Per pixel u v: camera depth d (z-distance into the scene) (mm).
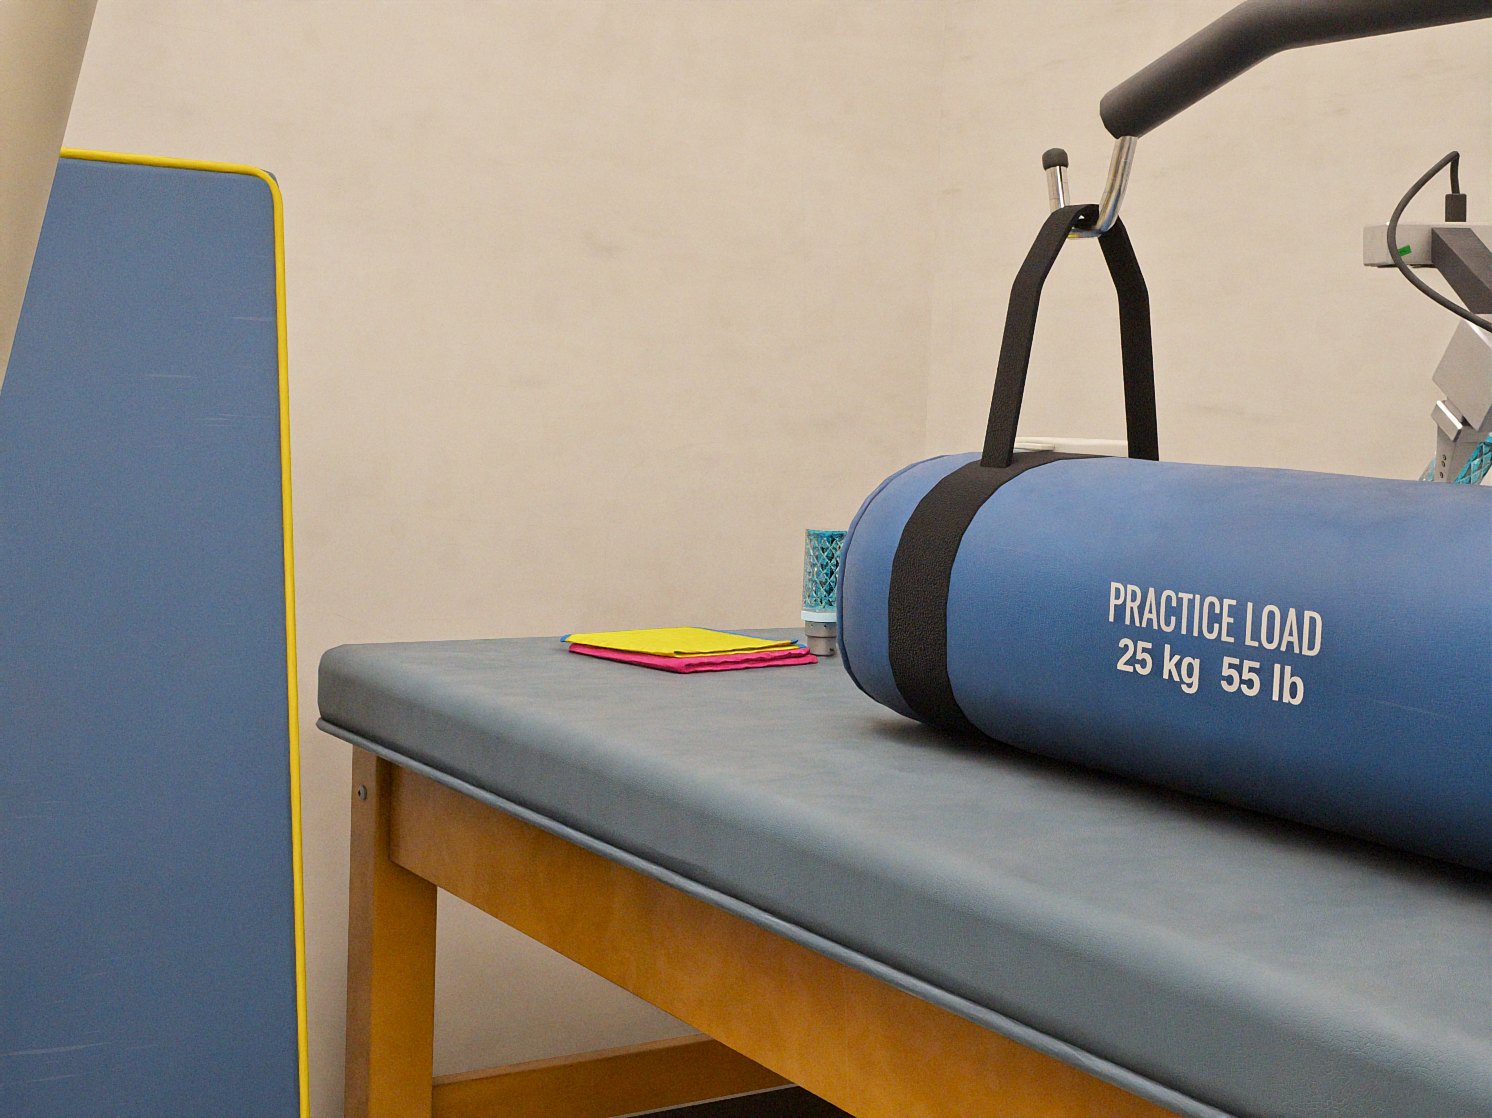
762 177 1783
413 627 1644
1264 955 733
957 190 1862
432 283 1625
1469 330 1144
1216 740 929
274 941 1259
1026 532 1052
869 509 1177
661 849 1056
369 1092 1466
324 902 1624
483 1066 1716
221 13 1514
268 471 1271
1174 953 750
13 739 1181
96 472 1213
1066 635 1008
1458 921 794
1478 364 1138
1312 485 959
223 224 1262
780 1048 1028
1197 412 1611
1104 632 985
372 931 1456
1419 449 1430
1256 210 1555
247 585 1260
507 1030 1725
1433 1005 679
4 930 1173
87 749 1203
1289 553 907
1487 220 1380
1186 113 1616
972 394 1847
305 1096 1265
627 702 1258
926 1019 925
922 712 1141
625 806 1088
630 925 1157
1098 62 1701
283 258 1283
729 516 1797
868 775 1048
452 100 1620
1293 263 1525
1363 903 816
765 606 1827
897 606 1126
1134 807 992
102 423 1217
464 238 1636
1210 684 927
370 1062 1464
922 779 1043
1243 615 912
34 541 1192
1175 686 946
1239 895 822
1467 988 701
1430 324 1421
